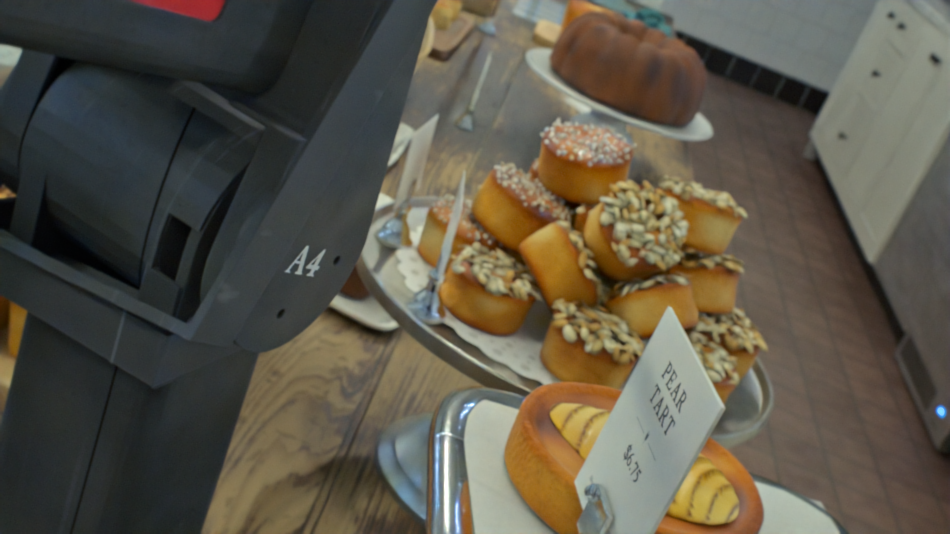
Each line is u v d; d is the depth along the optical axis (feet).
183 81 1.123
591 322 2.817
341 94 1.027
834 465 10.933
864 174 17.366
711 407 1.223
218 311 1.048
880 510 10.504
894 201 15.705
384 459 3.217
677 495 1.576
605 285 3.036
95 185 1.092
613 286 3.051
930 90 16.148
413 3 1.040
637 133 7.261
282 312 1.143
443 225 3.013
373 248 3.044
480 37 7.889
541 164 3.131
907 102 16.858
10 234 1.135
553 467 1.538
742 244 15.606
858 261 16.863
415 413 3.538
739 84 24.822
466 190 5.322
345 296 4.001
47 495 1.242
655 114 5.915
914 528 10.451
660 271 3.087
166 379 1.120
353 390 3.521
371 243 3.064
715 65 24.748
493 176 3.021
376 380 3.619
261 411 3.257
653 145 7.157
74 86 1.113
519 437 1.606
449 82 6.706
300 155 1.028
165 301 1.083
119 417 1.169
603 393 1.778
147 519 1.247
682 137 5.919
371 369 3.664
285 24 1.020
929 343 12.823
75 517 1.229
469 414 1.726
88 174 1.095
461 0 8.377
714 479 1.646
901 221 15.271
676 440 1.269
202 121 1.088
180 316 1.095
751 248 15.598
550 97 7.239
